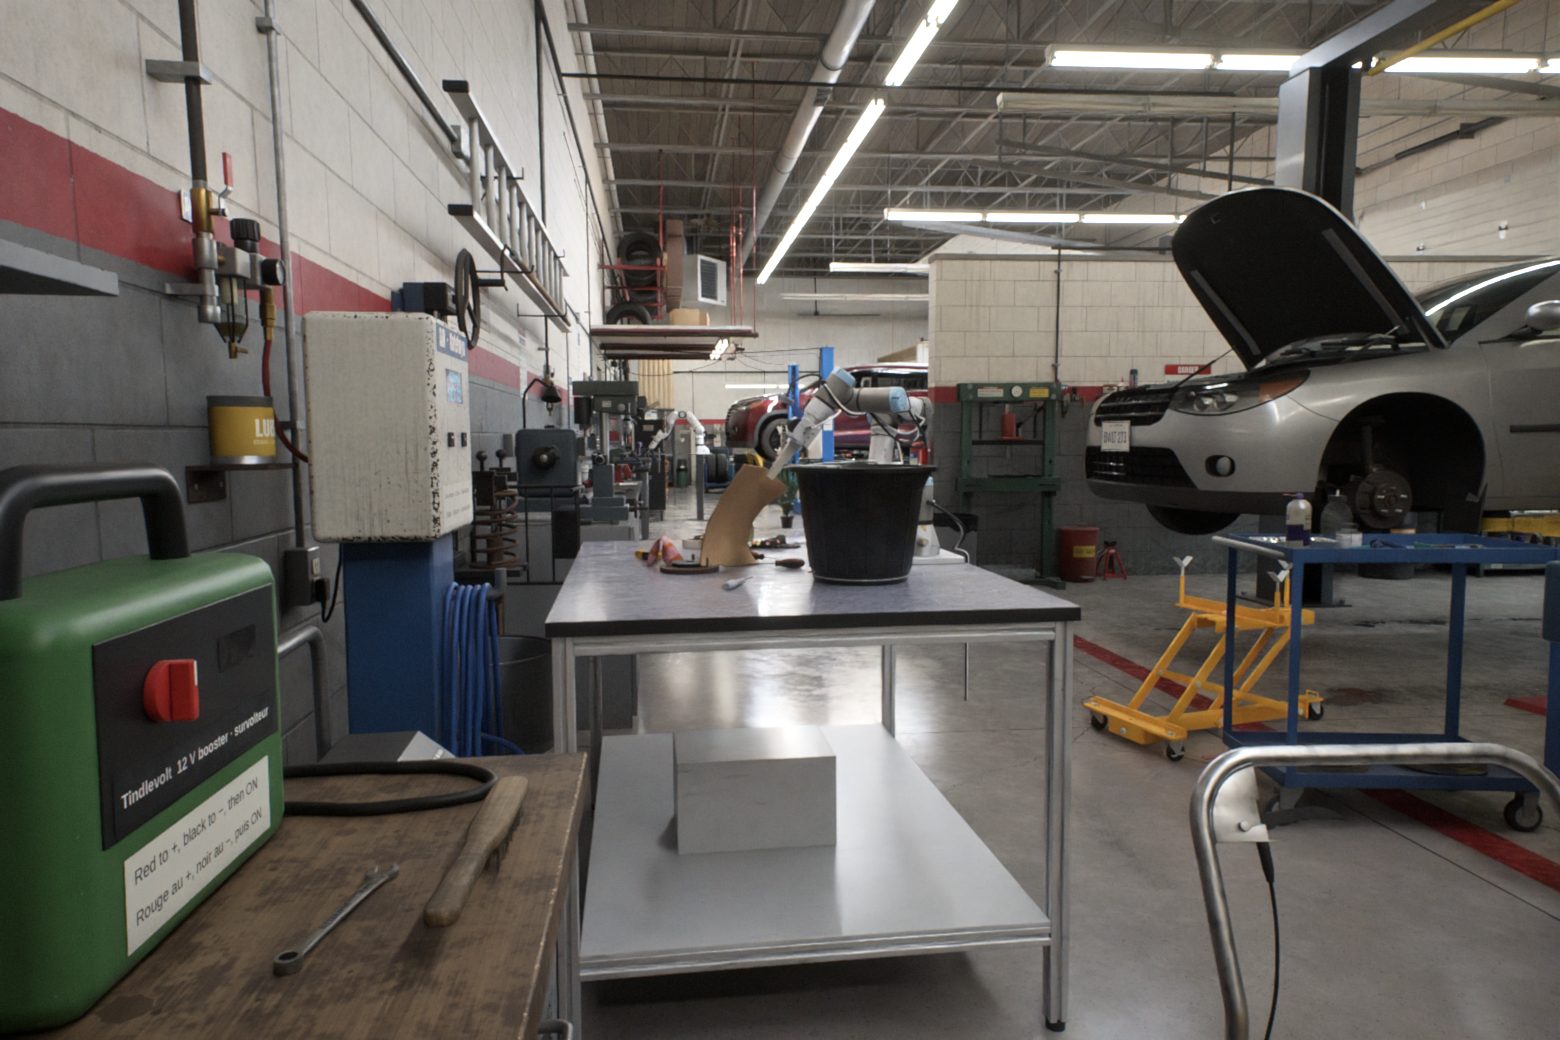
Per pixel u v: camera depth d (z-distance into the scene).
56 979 0.573
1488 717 4.192
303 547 2.036
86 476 0.667
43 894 0.567
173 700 0.649
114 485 0.697
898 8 9.831
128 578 0.679
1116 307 8.065
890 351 23.584
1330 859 2.802
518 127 5.572
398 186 2.930
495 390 4.592
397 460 1.705
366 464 1.700
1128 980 2.183
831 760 2.314
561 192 8.078
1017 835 2.952
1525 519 4.492
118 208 1.414
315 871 0.790
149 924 0.644
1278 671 4.972
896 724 4.071
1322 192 6.879
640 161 15.165
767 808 2.302
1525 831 3.016
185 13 1.511
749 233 16.915
